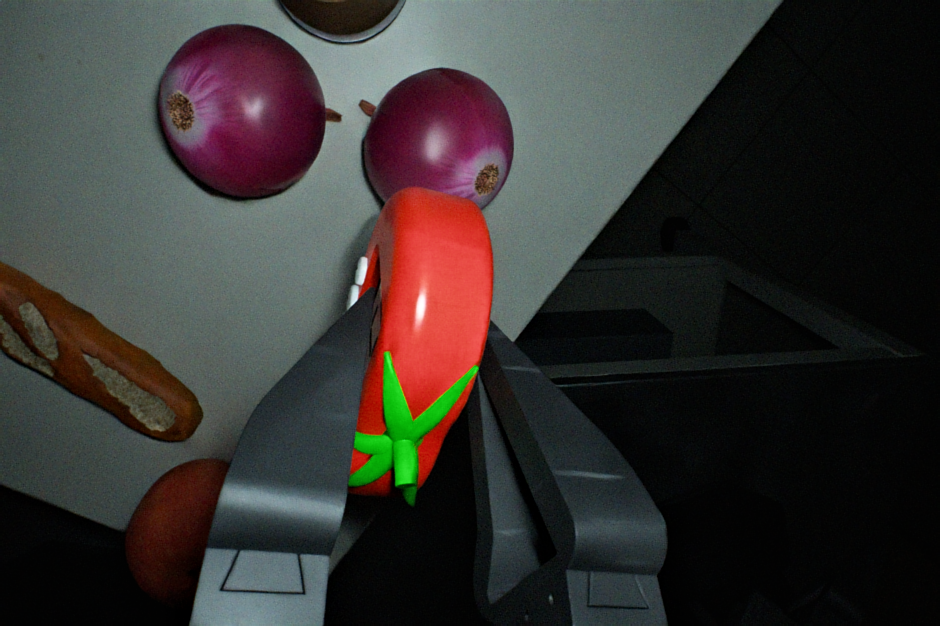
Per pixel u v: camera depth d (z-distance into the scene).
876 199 1.246
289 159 0.275
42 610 0.540
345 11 0.242
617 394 0.599
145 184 0.327
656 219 1.186
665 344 0.912
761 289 0.892
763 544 0.661
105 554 0.564
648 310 1.003
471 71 0.332
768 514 0.676
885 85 1.161
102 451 0.378
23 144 0.311
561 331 0.905
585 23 0.332
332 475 0.104
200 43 0.259
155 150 0.322
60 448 0.373
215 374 0.372
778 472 0.668
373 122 0.288
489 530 0.146
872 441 0.674
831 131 1.177
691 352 1.045
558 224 0.371
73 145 0.315
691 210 1.191
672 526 0.660
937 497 1.589
